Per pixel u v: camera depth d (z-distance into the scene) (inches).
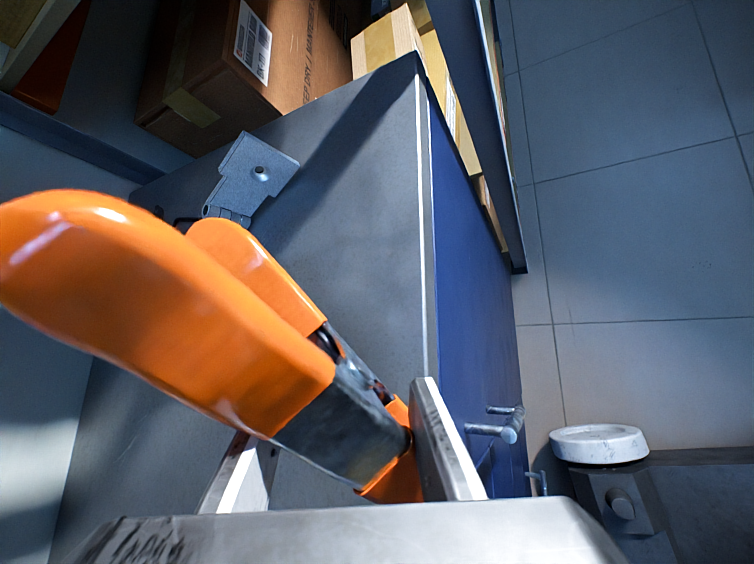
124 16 20.64
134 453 13.03
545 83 43.78
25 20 12.81
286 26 19.51
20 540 14.26
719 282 30.71
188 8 18.19
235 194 11.23
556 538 2.16
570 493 32.81
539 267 39.02
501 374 20.04
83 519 13.86
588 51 41.81
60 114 17.18
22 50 12.89
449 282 10.56
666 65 36.97
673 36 37.27
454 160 13.80
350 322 9.09
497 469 15.30
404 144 9.54
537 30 46.13
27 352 15.10
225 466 3.14
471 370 12.13
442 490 3.08
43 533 14.91
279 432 3.48
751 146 31.71
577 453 27.46
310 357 3.27
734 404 28.47
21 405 14.74
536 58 45.26
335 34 25.74
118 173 18.90
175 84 16.67
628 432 27.40
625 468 26.04
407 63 10.20
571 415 34.20
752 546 22.14
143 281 2.33
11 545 14.02
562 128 41.31
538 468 34.63
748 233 30.45
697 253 31.97
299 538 2.12
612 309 34.45
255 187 11.32
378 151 10.00
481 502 2.38
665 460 26.34
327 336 5.50
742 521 22.60
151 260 2.29
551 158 41.17
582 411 33.80
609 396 32.96
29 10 12.45
